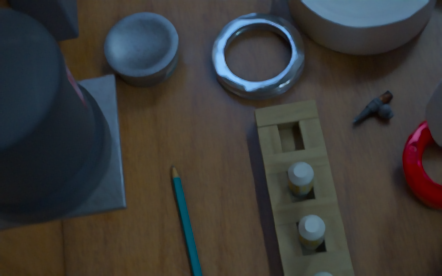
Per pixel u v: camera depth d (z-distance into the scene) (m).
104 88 0.404
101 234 0.686
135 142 0.722
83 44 0.776
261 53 0.750
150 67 0.716
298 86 0.730
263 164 0.677
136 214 0.691
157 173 0.706
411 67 0.727
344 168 0.690
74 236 0.688
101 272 0.671
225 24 0.769
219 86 0.739
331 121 0.711
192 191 0.695
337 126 0.708
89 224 0.691
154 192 0.698
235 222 0.678
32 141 0.310
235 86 0.719
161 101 0.738
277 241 0.650
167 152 0.714
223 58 0.734
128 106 0.740
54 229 0.665
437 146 0.690
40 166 0.330
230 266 0.661
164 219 0.686
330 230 0.642
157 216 0.688
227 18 0.772
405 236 0.657
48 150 0.326
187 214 0.680
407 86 0.719
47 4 0.649
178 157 0.711
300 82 0.732
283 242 0.642
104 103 0.400
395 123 0.703
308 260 0.632
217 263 0.664
